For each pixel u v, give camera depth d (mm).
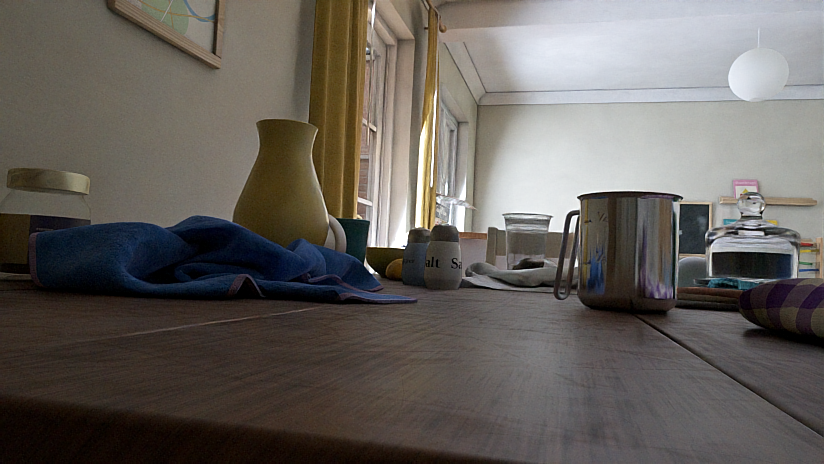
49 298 306
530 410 114
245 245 398
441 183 4875
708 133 5354
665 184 5418
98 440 98
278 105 1921
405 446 87
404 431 95
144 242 372
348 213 2149
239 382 125
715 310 537
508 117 5816
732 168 5287
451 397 121
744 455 91
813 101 5159
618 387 142
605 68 4955
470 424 101
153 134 1353
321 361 157
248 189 706
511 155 5785
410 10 3403
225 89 1626
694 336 281
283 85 1949
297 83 2048
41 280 363
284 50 1947
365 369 148
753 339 281
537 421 105
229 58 1639
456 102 4841
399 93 3524
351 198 2155
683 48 4439
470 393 126
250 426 94
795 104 5193
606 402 124
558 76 5218
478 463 83
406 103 3509
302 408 106
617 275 435
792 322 279
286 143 714
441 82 4267
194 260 414
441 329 252
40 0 1055
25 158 1038
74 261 358
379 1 3037
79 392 109
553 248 1720
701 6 3481
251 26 1744
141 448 96
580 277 464
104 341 172
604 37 4310
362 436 91
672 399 131
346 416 102
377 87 3419
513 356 184
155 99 1355
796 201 5046
